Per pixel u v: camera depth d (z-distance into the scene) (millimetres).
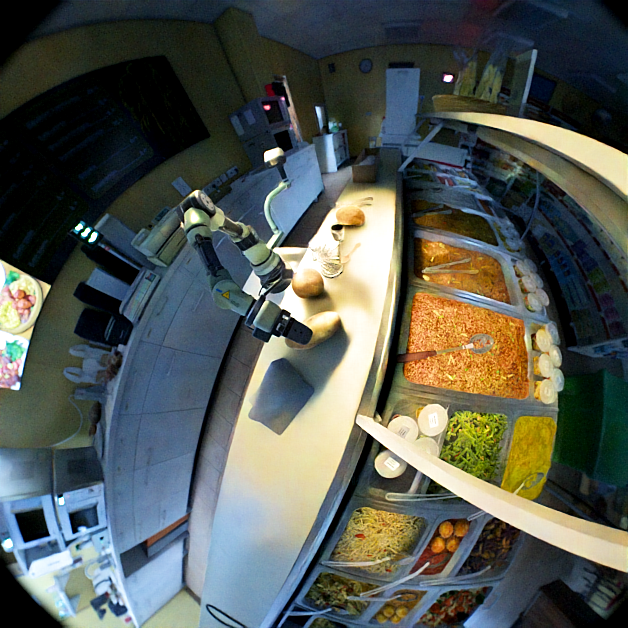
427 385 338
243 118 714
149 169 454
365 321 348
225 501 189
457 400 283
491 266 428
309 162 1584
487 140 188
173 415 675
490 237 462
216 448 898
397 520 177
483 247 455
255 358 1225
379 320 342
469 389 283
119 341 401
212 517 538
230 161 1072
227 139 892
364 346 325
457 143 1807
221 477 764
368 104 1739
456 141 1778
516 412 212
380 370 296
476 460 193
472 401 270
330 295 394
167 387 659
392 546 129
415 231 550
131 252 533
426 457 119
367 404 277
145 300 508
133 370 447
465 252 504
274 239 621
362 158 783
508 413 221
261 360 354
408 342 385
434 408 275
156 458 456
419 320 395
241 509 179
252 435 274
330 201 2096
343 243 468
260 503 190
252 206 1096
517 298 343
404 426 274
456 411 282
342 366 316
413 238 580
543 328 261
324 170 2808
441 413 266
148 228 655
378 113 1884
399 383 343
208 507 593
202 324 937
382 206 533
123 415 340
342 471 221
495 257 452
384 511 202
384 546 130
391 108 972
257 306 240
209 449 895
